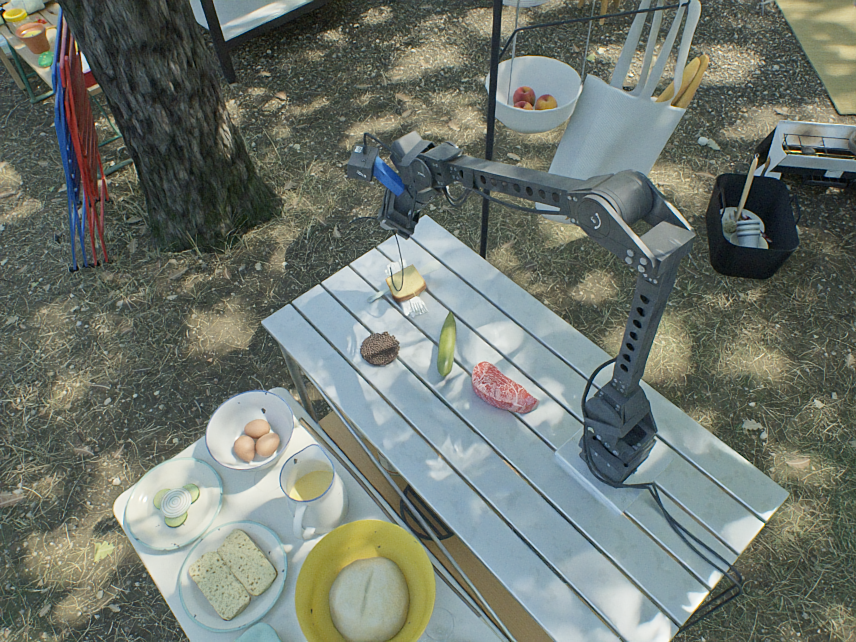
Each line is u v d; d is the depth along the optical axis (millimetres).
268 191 2683
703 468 1166
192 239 2572
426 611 1064
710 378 2180
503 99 1963
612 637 1003
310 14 3742
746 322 2310
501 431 1223
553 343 1341
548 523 1114
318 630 1070
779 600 1753
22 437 2132
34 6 2901
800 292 2390
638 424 1096
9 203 2835
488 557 1083
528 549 1089
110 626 1768
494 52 1533
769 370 2192
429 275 1466
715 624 1722
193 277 2535
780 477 1963
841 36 3402
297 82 3325
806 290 2395
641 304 855
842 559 1812
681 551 1079
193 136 2241
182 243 2593
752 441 2037
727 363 2208
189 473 1292
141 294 2453
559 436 1213
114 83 2029
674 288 2421
